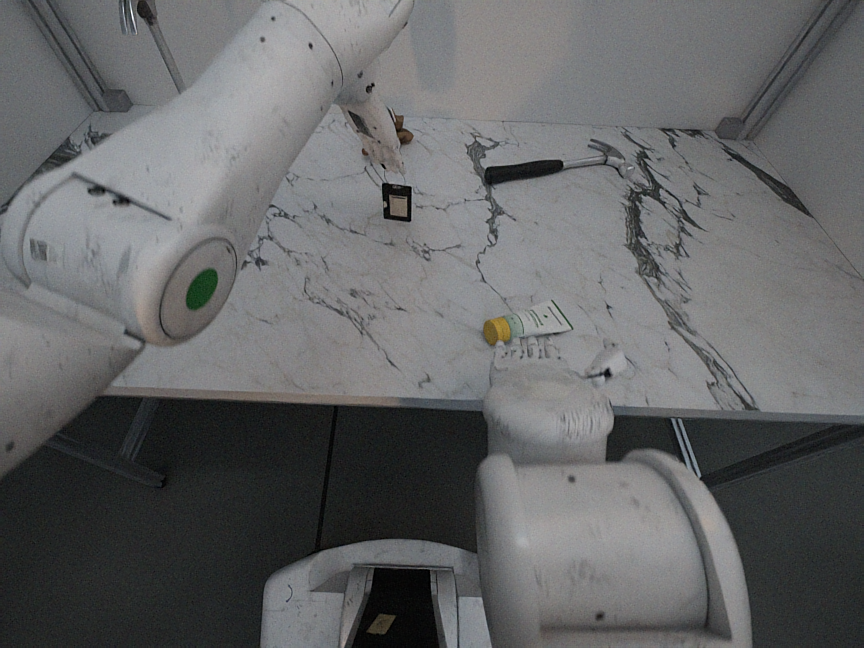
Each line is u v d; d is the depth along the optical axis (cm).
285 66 27.4
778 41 81.5
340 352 58.6
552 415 21.2
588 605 15.1
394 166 62.6
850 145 73.2
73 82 88.4
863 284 69.6
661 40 82.0
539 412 21.5
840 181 74.7
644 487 17.0
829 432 70.9
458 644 72.4
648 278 68.9
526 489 17.3
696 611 14.9
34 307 20.8
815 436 73.3
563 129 95.7
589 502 16.5
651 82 88.7
